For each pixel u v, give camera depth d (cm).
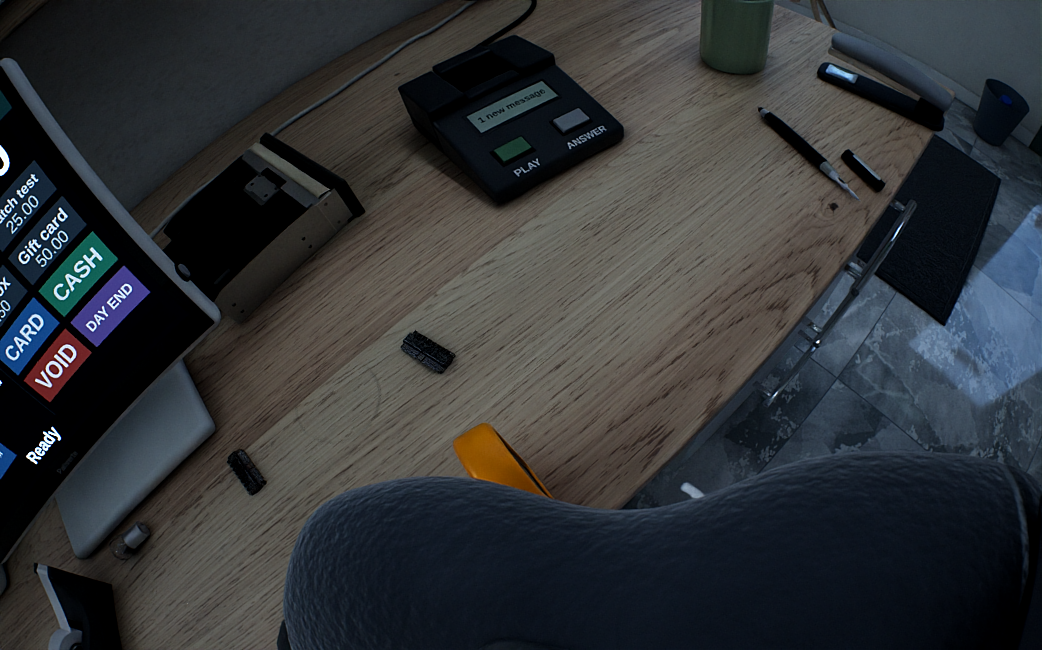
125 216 24.1
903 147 39.1
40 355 22.3
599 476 29.4
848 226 35.6
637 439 30.2
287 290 39.6
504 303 36.1
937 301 105.4
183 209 41.8
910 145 39.2
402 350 35.4
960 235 113.4
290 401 34.5
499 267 37.7
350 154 47.0
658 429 30.3
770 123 41.5
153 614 26.4
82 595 23.7
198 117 50.8
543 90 41.7
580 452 30.3
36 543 29.7
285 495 30.9
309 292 39.1
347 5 54.3
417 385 33.9
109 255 23.6
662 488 96.7
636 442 30.1
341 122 50.2
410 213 41.7
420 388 33.8
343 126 49.8
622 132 41.6
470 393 33.1
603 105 45.5
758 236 36.2
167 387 34.4
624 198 39.4
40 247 20.3
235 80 51.2
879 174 37.8
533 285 36.6
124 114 42.8
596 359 33.2
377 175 44.7
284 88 57.1
